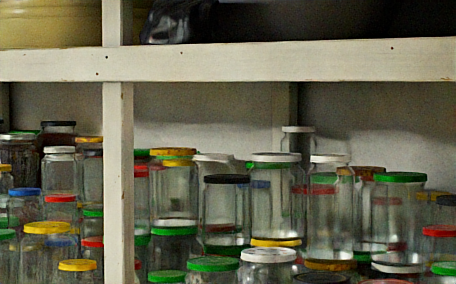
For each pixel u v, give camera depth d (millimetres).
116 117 1650
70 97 2465
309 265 1600
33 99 2546
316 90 2037
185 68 1531
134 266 1678
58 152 2067
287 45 1417
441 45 1276
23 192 2003
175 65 1542
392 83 1933
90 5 1818
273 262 1510
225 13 1625
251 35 1618
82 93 2440
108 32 1652
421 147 1902
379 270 1570
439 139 1879
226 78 1484
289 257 1523
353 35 1619
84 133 2442
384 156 1950
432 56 1284
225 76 1485
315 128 2043
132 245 1672
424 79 1293
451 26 1854
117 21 1638
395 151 1936
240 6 1598
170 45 1549
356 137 1986
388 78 1323
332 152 2021
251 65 1456
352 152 1993
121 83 1641
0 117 2562
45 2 1816
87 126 2434
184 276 1647
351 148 1994
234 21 1622
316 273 1509
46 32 1811
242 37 1631
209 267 1572
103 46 1660
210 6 1553
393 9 1660
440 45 1277
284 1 1567
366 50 1341
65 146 2127
